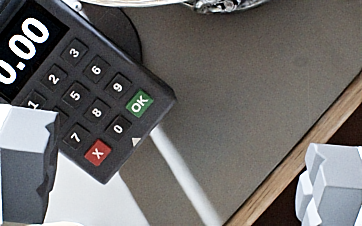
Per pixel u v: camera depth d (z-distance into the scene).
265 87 0.516
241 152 0.520
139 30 0.537
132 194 0.539
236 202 0.521
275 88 0.514
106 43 0.441
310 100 0.508
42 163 0.122
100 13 0.538
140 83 0.450
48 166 0.134
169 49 0.532
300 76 0.510
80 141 0.454
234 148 0.521
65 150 0.457
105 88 0.446
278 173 0.514
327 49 0.505
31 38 0.433
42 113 0.132
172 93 0.459
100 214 0.545
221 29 0.523
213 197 0.525
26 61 0.437
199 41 0.527
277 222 1.427
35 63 0.438
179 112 0.530
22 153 0.121
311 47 0.508
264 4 0.515
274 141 0.514
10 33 0.431
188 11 0.528
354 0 0.501
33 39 0.433
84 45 0.436
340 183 0.124
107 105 0.449
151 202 0.535
